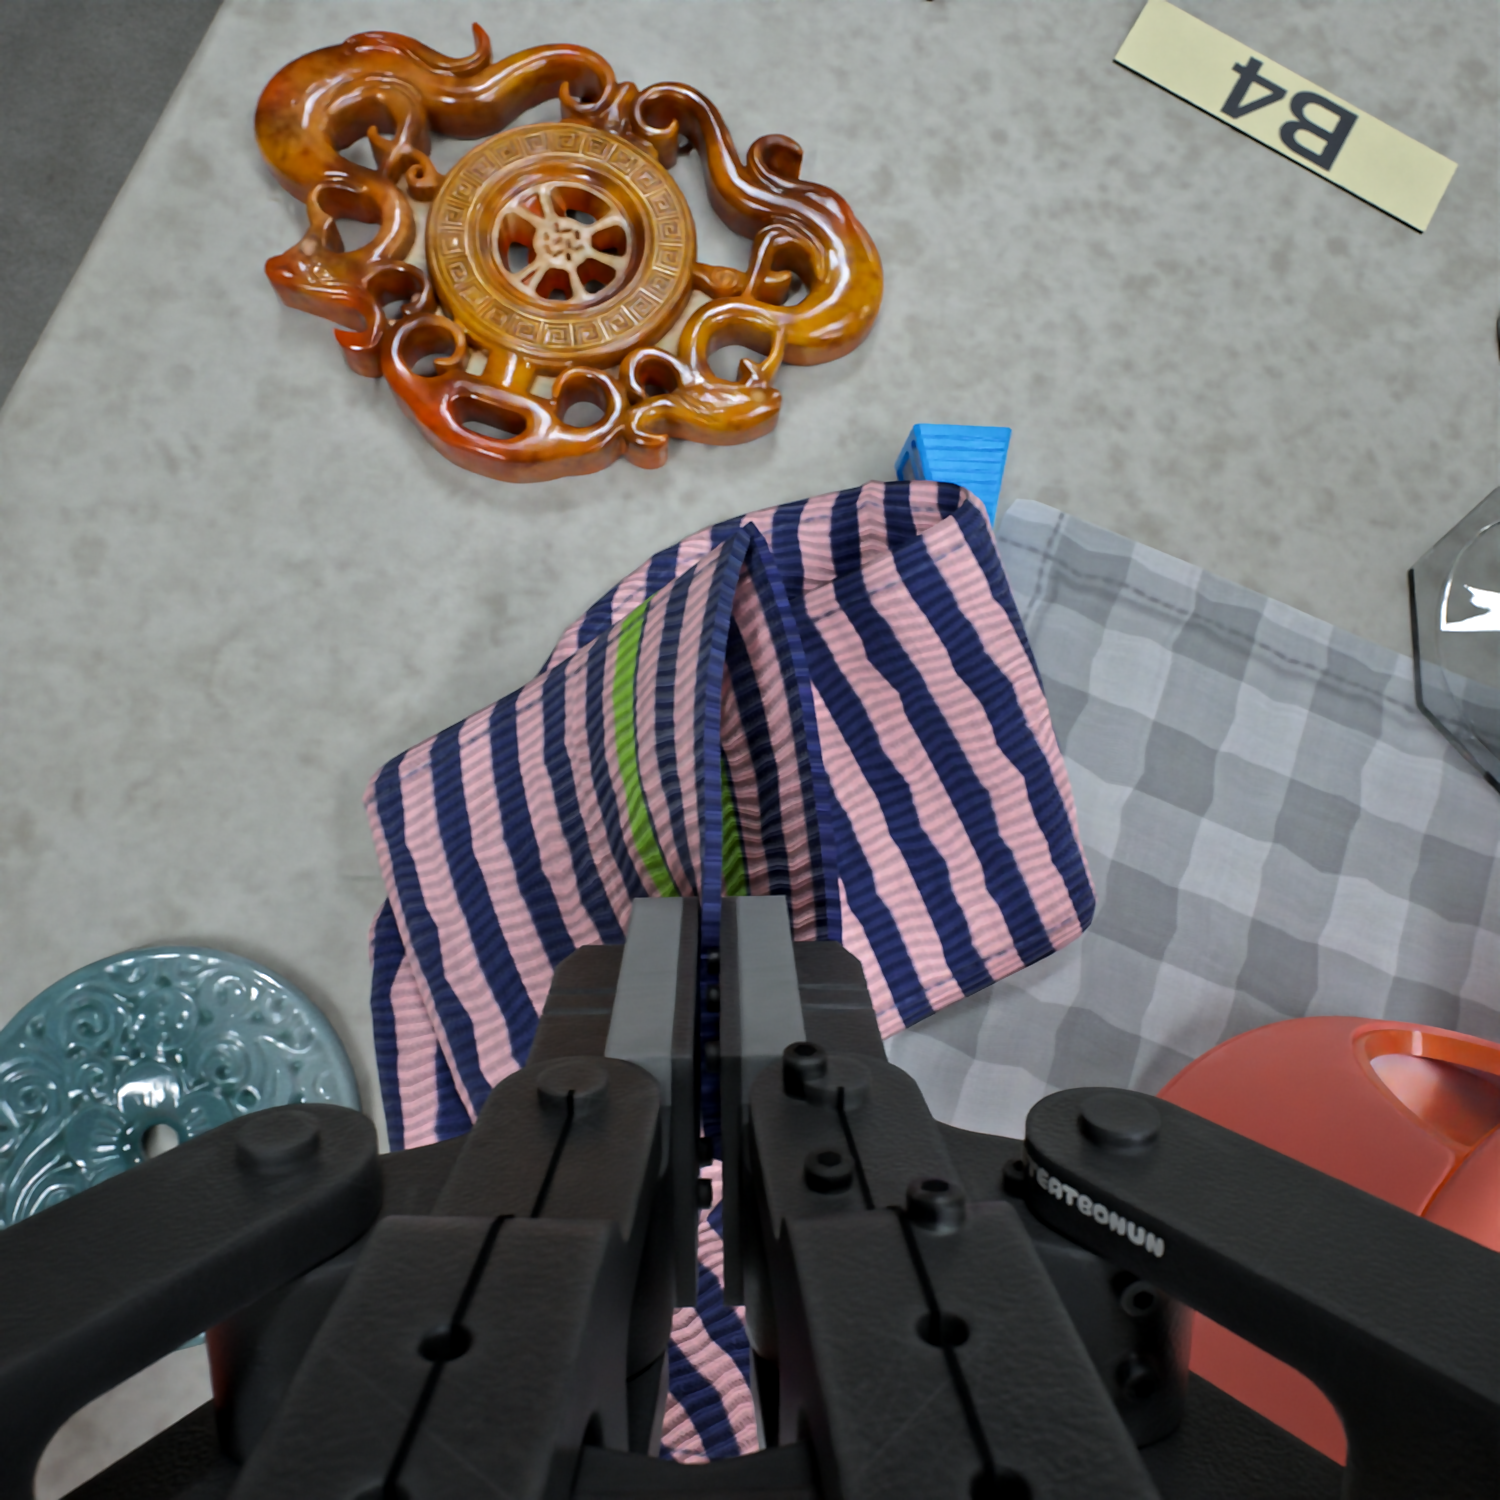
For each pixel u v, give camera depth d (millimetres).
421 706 210
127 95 1204
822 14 245
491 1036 173
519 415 212
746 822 153
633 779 149
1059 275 238
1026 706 198
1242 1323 70
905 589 194
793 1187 76
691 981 107
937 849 201
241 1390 78
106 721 205
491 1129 83
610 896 160
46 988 192
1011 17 249
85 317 218
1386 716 225
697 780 128
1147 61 249
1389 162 249
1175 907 215
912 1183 66
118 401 216
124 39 1216
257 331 221
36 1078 188
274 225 225
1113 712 221
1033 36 248
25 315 1151
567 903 167
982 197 240
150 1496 78
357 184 217
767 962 111
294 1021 194
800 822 141
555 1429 51
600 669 165
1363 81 254
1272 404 237
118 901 199
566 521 219
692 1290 99
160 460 214
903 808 202
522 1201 75
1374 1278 68
